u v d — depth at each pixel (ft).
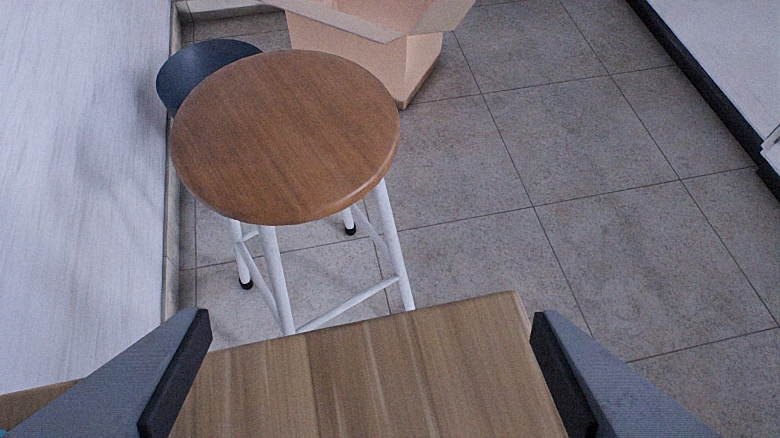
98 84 3.152
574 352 0.314
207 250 4.101
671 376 3.603
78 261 2.513
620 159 4.722
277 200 1.926
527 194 4.479
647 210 4.405
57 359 2.183
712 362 3.665
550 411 0.633
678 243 4.223
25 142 2.236
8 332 1.898
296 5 4.291
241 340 3.690
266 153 2.048
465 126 4.919
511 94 5.181
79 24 3.030
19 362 1.930
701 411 3.473
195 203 4.359
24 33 2.391
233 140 2.083
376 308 3.849
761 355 3.701
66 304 2.332
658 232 4.280
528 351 0.675
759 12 4.197
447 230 4.250
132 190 3.401
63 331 2.268
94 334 2.541
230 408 0.628
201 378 0.648
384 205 2.511
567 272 4.051
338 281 3.969
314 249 4.125
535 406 0.636
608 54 5.559
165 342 0.312
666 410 0.268
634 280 4.023
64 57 2.757
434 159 4.680
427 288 3.950
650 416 0.264
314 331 0.688
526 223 4.305
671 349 3.713
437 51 5.246
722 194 4.517
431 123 4.933
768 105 4.267
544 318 0.354
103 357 2.591
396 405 0.634
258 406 0.630
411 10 5.124
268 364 0.659
